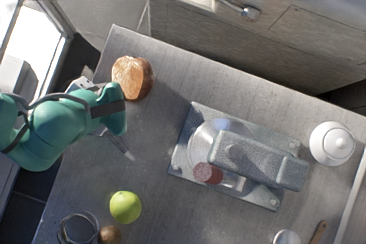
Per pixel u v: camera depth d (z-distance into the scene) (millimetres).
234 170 1195
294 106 1454
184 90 1442
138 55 1440
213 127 1331
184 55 1446
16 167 2062
